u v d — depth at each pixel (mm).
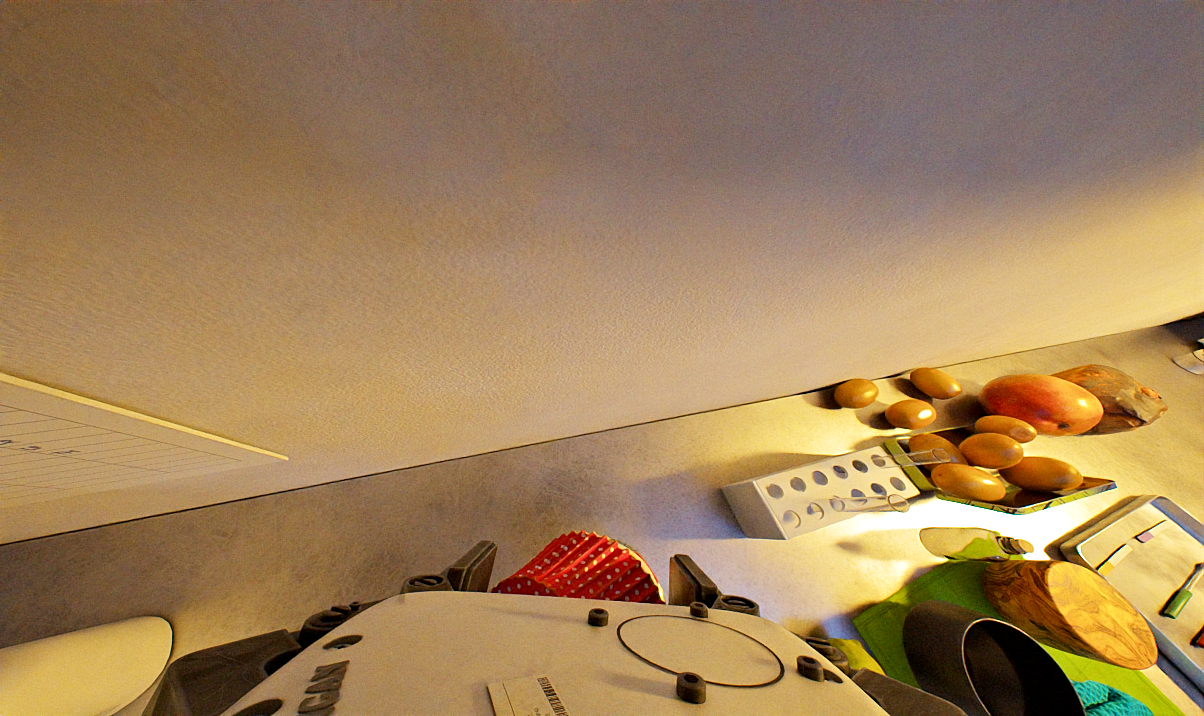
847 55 88
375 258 112
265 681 52
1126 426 549
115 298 103
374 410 223
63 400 133
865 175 131
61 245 86
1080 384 587
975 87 106
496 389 239
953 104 110
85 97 63
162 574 296
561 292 153
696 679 51
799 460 476
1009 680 329
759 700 51
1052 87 113
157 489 262
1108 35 101
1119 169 169
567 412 337
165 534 313
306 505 346
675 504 408
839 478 392
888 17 83
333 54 66
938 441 482
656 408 415
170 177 78
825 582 379
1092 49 104
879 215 157
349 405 207
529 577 130
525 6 66
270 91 68
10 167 70
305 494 352
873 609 369
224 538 318
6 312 99
